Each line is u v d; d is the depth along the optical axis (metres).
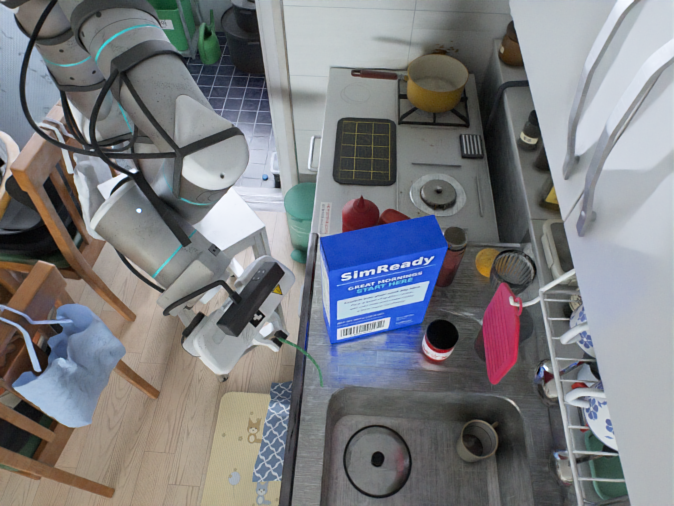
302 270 2.151
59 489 1.661
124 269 2.153
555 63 0.560
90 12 0.625
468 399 1.031
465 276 1.157
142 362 1.915
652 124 0.368
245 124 2.670
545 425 0.967
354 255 0.821
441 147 1.426
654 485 0.342
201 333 0.716
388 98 1.546
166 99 0.639
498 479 1.077
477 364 1.037
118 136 1.055
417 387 1.010
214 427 1.778
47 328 1.140
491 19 1.465
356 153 1.406
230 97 2.795
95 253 1.756
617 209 0.411
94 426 1.779
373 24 1.503
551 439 0.952
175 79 0.650
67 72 0.858
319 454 0.937
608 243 0.423
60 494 1.653
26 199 1.493
